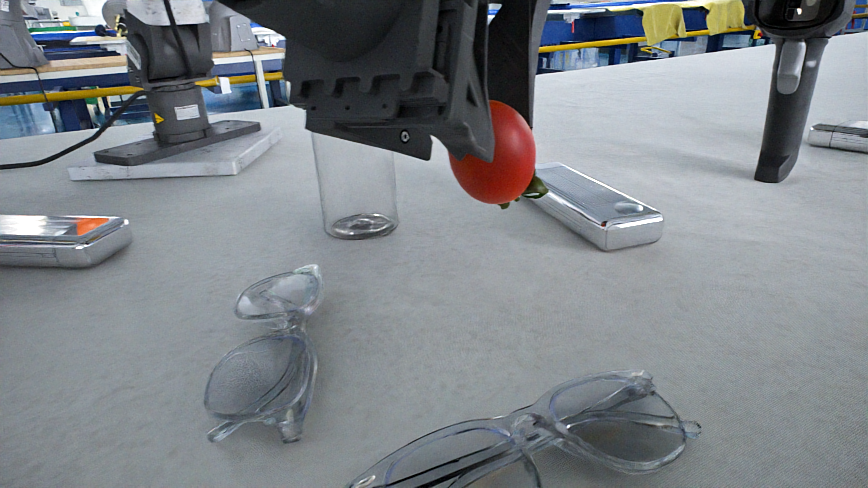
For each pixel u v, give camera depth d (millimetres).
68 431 244
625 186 517
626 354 276
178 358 291
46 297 362
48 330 323
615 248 383
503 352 285
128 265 402
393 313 323
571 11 4126
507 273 363
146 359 291
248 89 7463
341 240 428
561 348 284
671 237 406
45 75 2118
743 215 439
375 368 278
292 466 219
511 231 429
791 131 492
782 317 301
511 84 364
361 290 351
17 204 549
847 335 286
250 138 706
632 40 4355
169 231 464
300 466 219
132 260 410
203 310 336
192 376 276
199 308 339
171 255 416
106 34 3079
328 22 198
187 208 515
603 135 710
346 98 232
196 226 473
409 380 267
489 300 333
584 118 814
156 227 474
